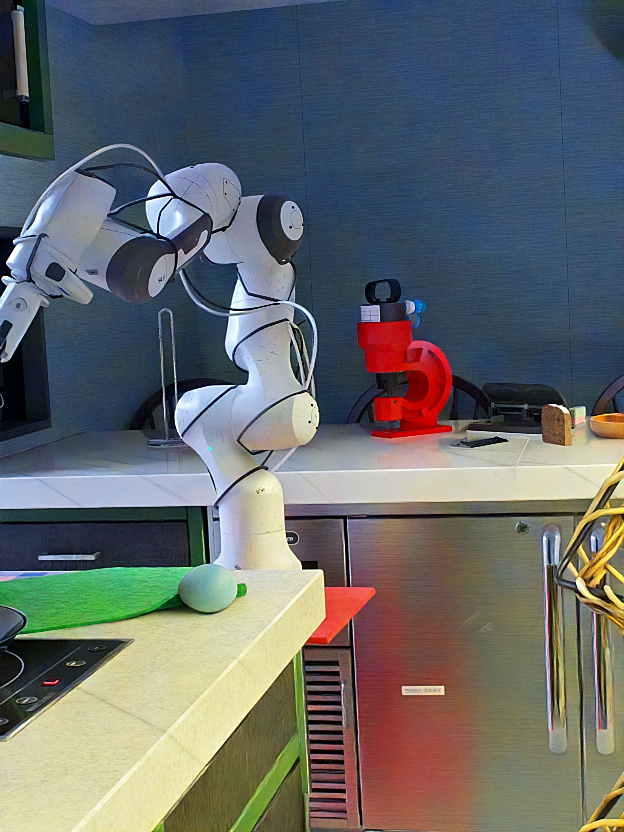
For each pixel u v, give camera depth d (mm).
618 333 4661
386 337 3271
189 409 2262
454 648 2813
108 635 1539
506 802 2824
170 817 1282
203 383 4114
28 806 1029
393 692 2852
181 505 2879
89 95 3993
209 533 2907
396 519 2811
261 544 2243
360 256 4827
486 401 3904
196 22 4865
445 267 4766
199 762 1272
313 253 4863
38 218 1881
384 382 3342
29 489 2950
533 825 2817
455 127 4707
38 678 1364
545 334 4716
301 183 4845
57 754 1144
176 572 1844
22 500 2956
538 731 2793
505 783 2820
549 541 2702
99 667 1398
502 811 2828
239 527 2241
